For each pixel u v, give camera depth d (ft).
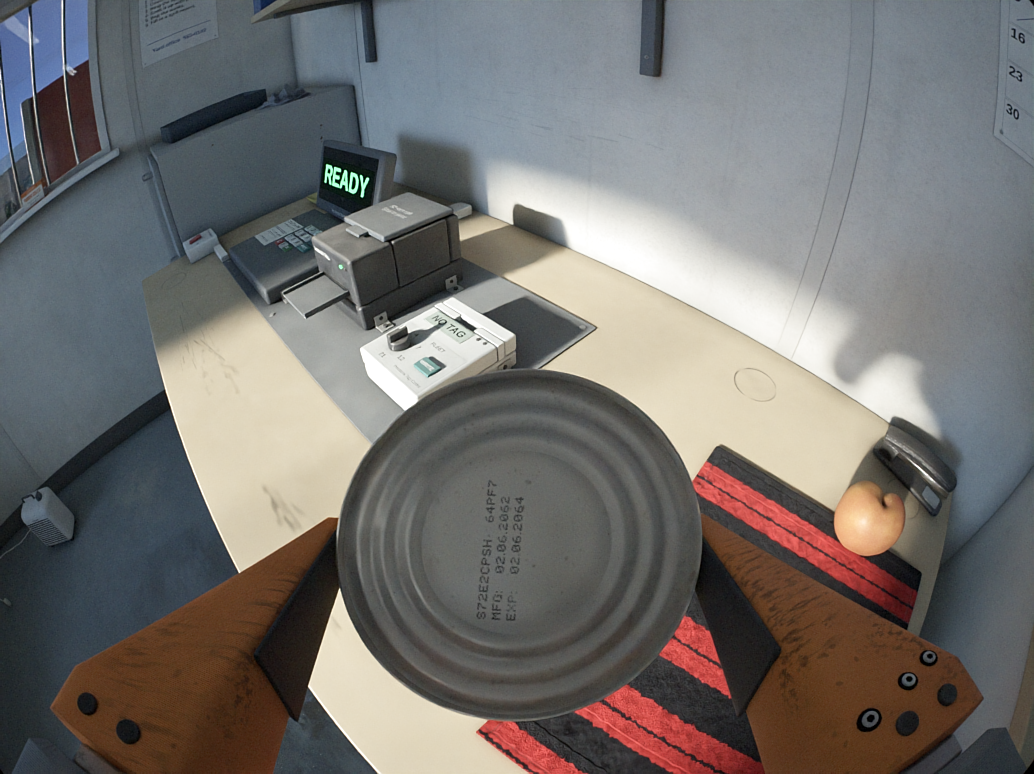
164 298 2.759
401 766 0.945
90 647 2.678
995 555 1.099
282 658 0.197
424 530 0.307
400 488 0.320
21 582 2.852
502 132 2.773
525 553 0.296
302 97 3.441
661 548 0.288
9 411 3.073
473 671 0.260
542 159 2.673
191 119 3.074
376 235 2.144
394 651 0.268
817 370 2.028
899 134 1.142
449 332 2.000
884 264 1.500
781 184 1.711
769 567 0.243
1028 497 0.984
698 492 1.588
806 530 1.426
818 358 1.994
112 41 2.263
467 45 2.513
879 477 1.564
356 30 3.162
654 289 2.560
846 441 1.722
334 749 2.607
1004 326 1.071
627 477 0.312
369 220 2.266
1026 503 0.984
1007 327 1.057
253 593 0.220
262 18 2.392
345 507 0.311
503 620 0.276
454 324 2.040
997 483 1.281
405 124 3.440
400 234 2.171
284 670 0.196
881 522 1.167
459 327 2.023
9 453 3.165
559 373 0.343
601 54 1.962
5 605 2.449
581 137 2.378
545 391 0.345
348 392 1.997
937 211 1.170
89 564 3.423
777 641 0.184
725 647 0.230
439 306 2.148
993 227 0.953
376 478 0.325
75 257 3.350
